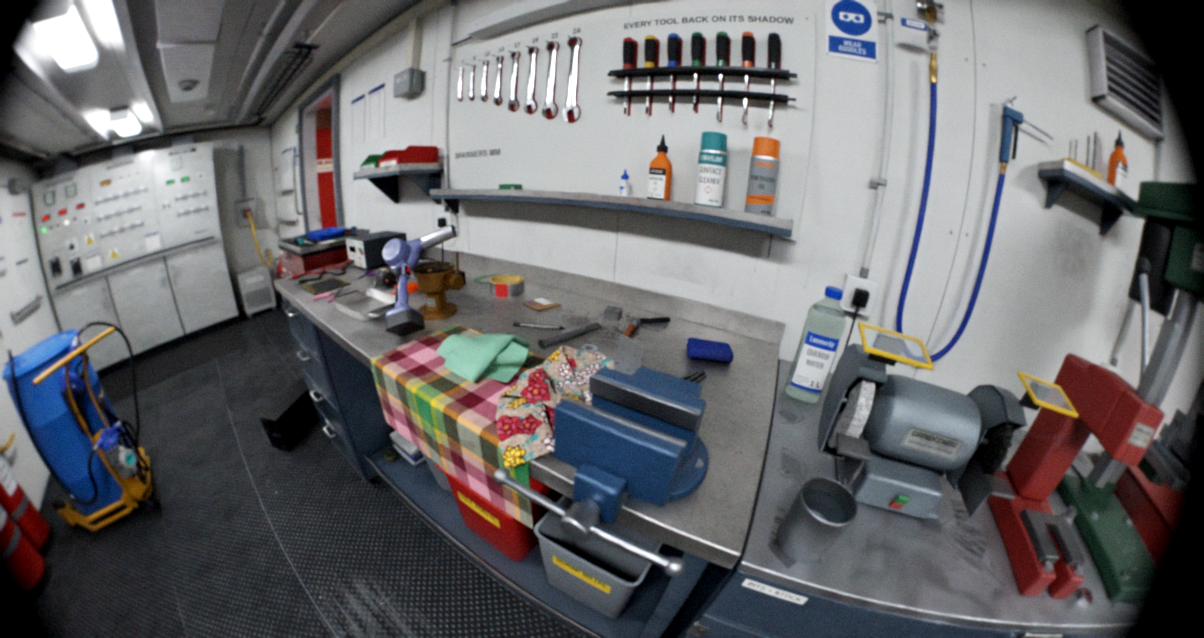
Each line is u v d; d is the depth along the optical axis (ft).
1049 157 0.970
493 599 3.165
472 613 2.962
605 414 1.057
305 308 3.012
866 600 0.854
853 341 2.430
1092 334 0.959
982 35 0.982
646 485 0.984
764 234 2.562
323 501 3.948
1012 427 0.858
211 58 2.692
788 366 2.690
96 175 3.310
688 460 1.420
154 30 1.460
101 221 3.854
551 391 1.813
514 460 1.501
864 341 1.076
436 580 3.272
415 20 3.641
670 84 2.446
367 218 5.941
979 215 1.535
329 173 8.818
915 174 1.772
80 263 3.420
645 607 2.707
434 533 3.895
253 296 9.567
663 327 3.001
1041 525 0.612
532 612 3.067
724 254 2.851
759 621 1.186
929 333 2.021
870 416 1.326
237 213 8.837
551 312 3.194
